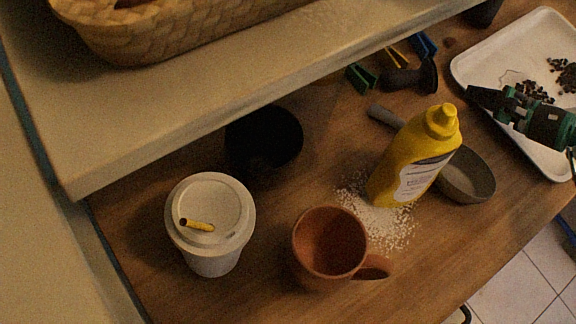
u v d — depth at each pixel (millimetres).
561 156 745
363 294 594
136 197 618
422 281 612
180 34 222
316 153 687
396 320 582
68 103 222
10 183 208
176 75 238
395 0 289
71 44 240
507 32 852
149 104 228
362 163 689
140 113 225
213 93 236
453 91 783
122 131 219
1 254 191
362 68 742
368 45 277
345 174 677
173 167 647
